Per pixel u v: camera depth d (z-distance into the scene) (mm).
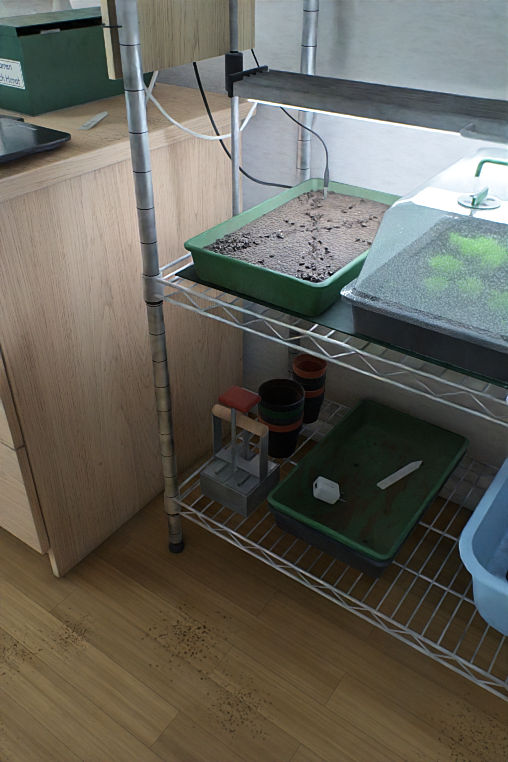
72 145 981
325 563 1289
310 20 1075
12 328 963
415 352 793
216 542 1331
